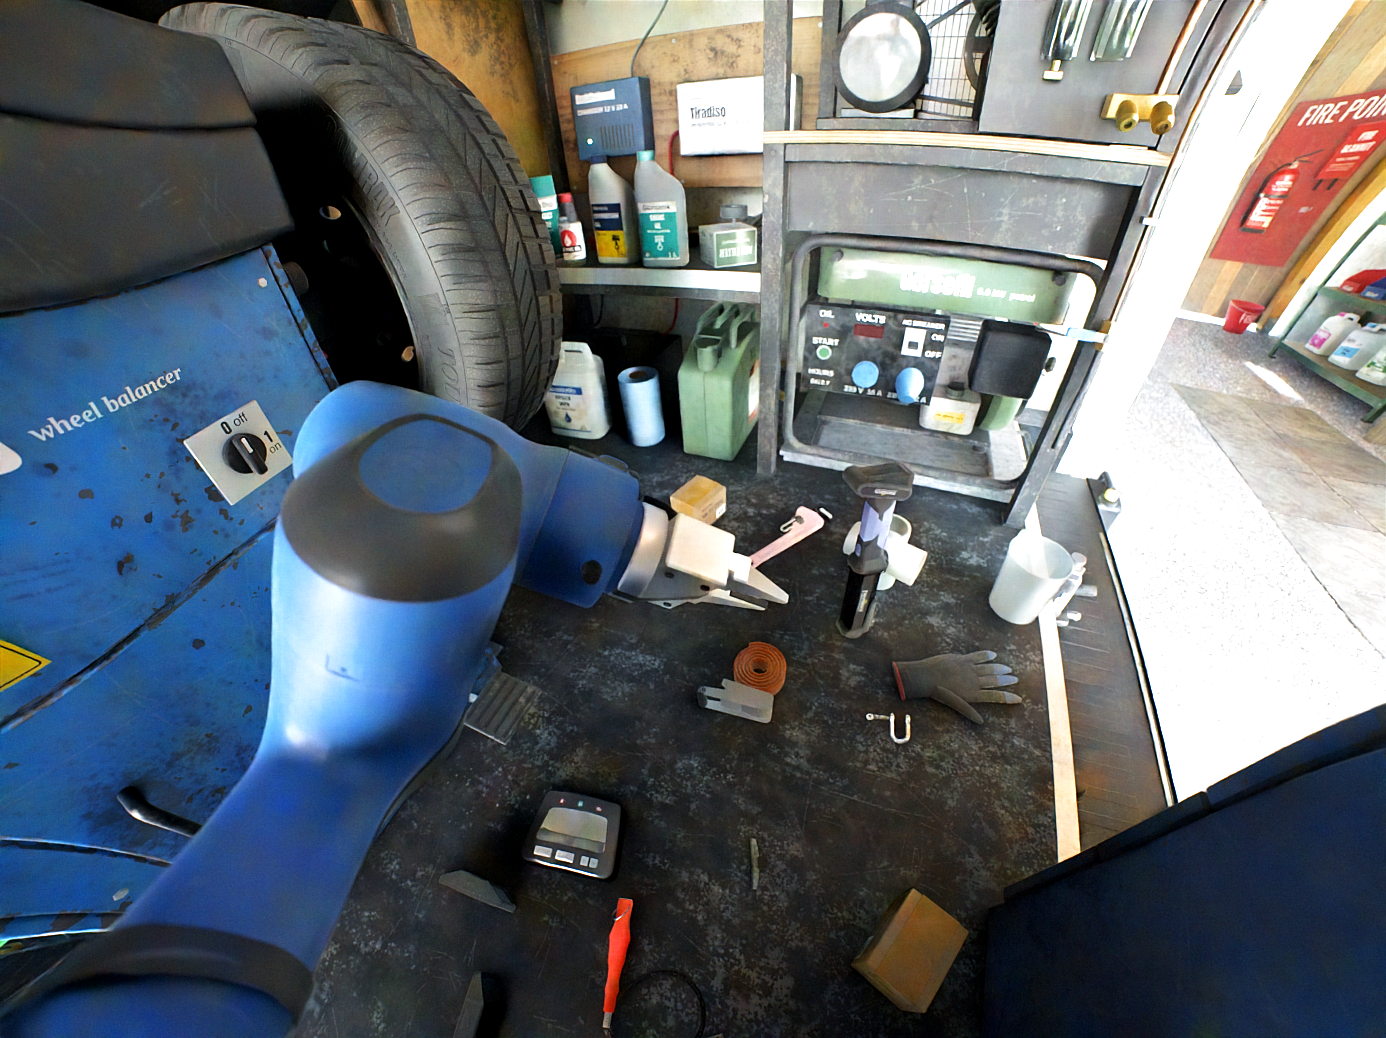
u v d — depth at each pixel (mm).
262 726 431
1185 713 1191
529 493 244
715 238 965
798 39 991
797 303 980
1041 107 582
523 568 265
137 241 260
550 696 801
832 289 965
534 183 1038
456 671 192
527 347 574
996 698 730
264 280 359
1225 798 255
